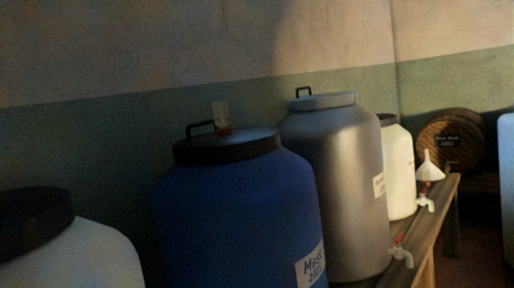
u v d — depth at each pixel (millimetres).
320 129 1099
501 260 2043
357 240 1138
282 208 689
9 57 728
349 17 2259
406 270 1195
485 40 2680
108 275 418
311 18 1831
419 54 2971
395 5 3005
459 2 2730
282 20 1601
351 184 1111
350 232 1132
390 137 1552
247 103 1373
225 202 663
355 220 1128
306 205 738
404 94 3108
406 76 3068
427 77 2970
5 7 726
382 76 2777
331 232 1139
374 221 1154
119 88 931
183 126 1107
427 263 1428
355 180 1111
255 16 1434
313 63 1831
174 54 1087
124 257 467
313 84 1823
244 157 724
